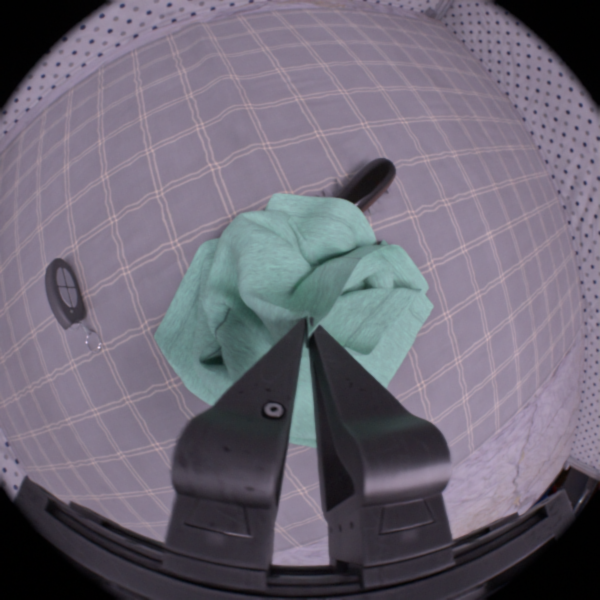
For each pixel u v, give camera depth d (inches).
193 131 6.97
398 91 8.05
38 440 5.81
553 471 10.86
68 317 5.37
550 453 10.35
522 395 9.11
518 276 8.88
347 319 6.59
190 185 7.01
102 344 6.60
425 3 7.64
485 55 8.53
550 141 8.49
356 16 7.89
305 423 6.86
